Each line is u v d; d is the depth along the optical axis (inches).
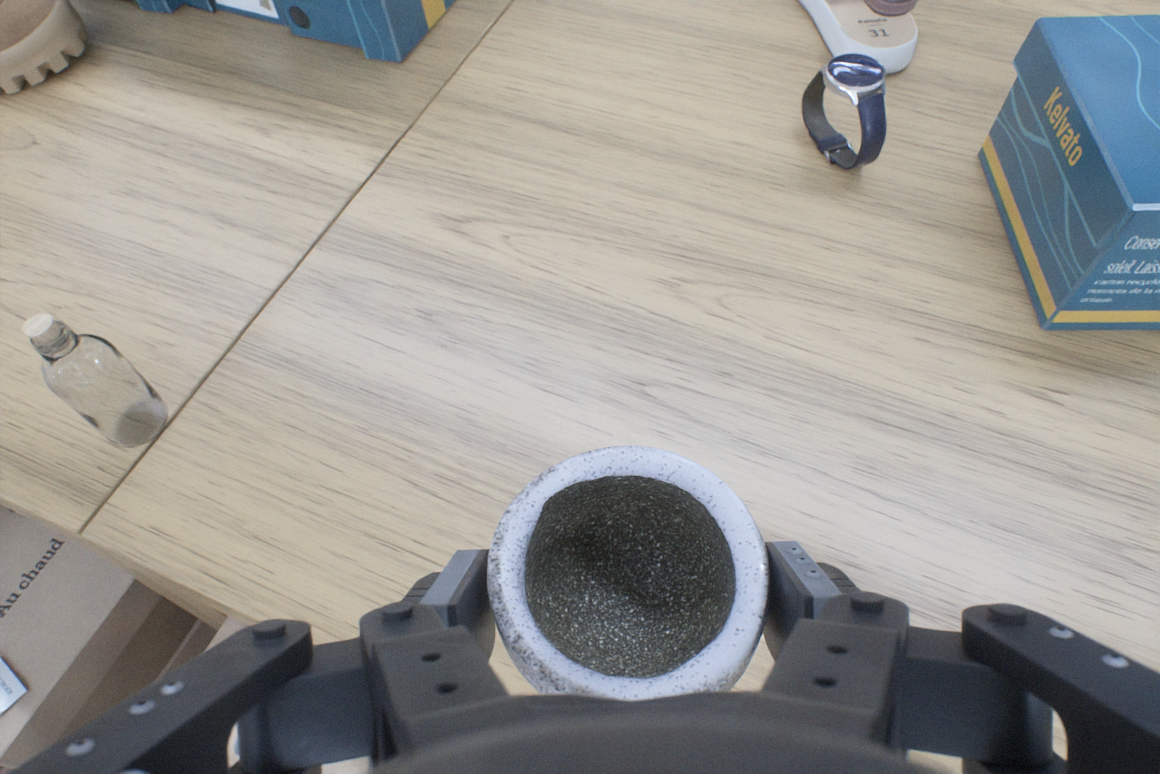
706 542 6.73
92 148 24.57
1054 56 18.26
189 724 3.54
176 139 24.62
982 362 18.68
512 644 5.55
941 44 25.38
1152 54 18.06
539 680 5.47
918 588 15.82
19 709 22.65
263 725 4.37
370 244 21.76
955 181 21.98
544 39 26.57
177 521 17.42
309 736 4.44
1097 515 16.47
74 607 24.26
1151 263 16.87
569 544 7.01
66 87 26.38
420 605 4.94
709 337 19.47
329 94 25.51
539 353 19.45
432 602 5.10
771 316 19.73
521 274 20.89
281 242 21.95
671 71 25.29
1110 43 18.34
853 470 17.31
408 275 21.06
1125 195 15.73
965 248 20.63
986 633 4.14
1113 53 18.14
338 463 18.02
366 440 18.32
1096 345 18.79
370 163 23.57
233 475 17.98
